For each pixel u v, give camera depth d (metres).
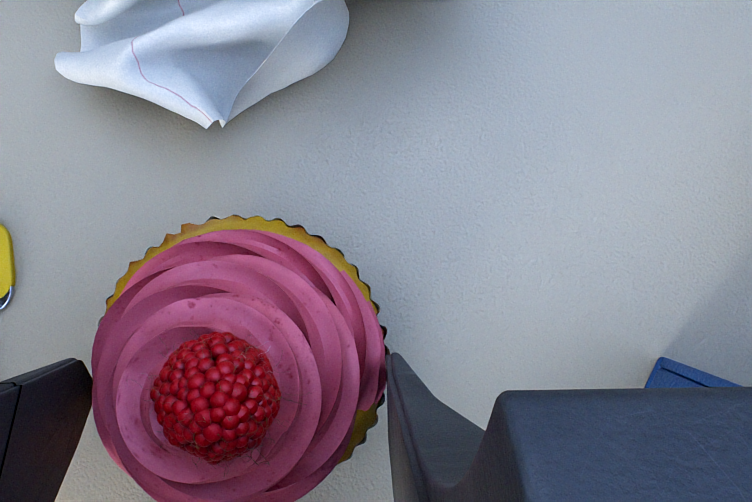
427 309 0.174
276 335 0.116
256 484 0.118
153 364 0.112
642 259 0.174
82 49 0.173
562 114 0.175
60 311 0.174
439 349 0.174
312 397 0.120
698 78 0.175
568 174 0.174
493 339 0.174
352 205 0.175
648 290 0.174
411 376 0.117
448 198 0.174
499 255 0.174
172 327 0.115
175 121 0.175
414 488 0.071
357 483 0.174
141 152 0.175
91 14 0.166
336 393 0.127
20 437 0.118
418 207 0.174
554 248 0.174
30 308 0.175
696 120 0.174
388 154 0.175
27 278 0.175
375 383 0.141
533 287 0.174
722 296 0.174
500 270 0.174
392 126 0.175
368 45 0.175
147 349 0.112
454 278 0.174
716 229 0.174
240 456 0.102
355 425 0.144
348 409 0.130
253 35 0.153
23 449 0.119
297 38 0.147
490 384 0.174
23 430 0.118
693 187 0.174
